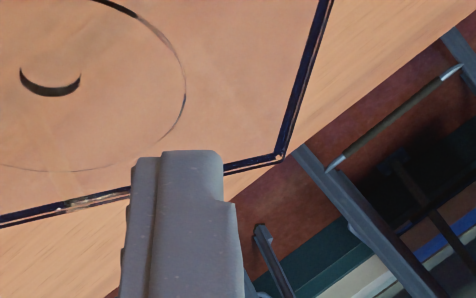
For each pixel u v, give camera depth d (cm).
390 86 222.4
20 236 31.3
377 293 252.9
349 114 223.8
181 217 11.2
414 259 217.7
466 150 245.1
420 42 32.7
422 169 249.2
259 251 252.0
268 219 242.4
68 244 32.7
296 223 249.5
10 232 31.0
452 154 246.6
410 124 237.8
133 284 10.4
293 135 33.5
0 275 32.4
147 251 10.8
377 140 236.8
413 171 250.2
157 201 11.5
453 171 244.9
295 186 236.5
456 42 188.0
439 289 211.7
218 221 11.2
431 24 32.2
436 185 245.8
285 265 258.9
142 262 10.7
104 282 35.3
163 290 10.2
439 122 242.7
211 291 10.2
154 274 10.4
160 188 11.7
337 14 29.9
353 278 249.7
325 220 254.5
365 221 185.8
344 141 231.1
